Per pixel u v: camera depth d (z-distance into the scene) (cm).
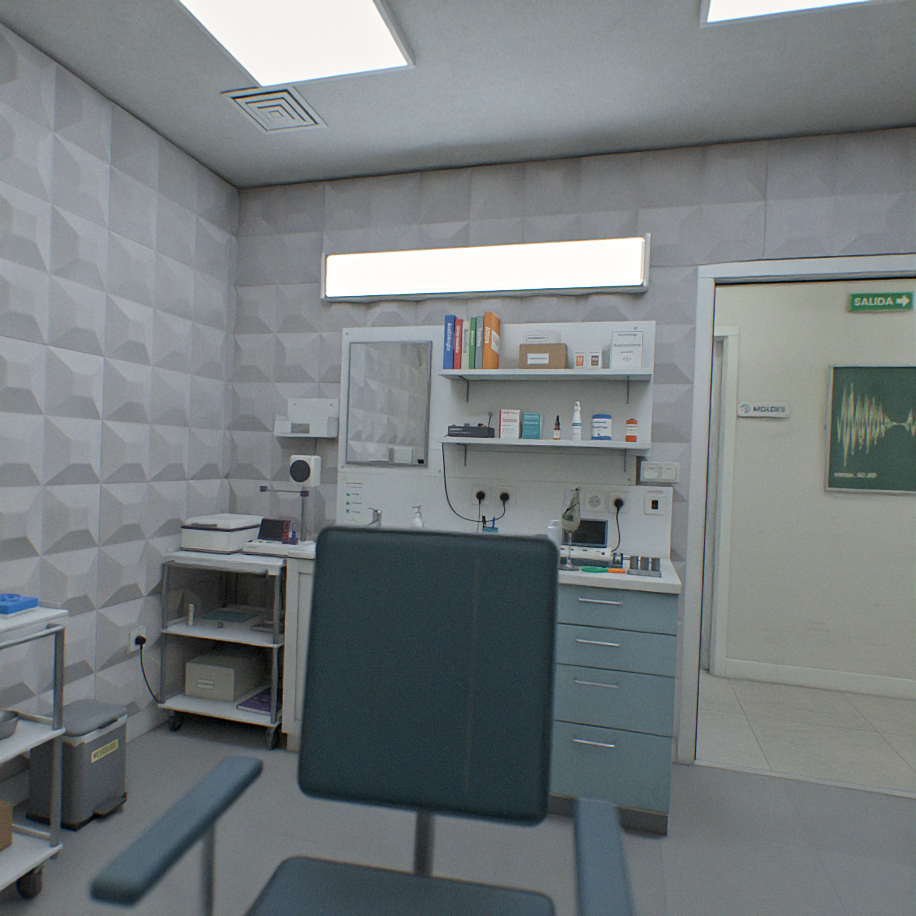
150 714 271.8
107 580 243.7
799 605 358.3
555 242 265.5
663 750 202.9
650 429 256.5
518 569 108.5
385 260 283.2
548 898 103.4
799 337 358.0
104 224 236.8
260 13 183.5
